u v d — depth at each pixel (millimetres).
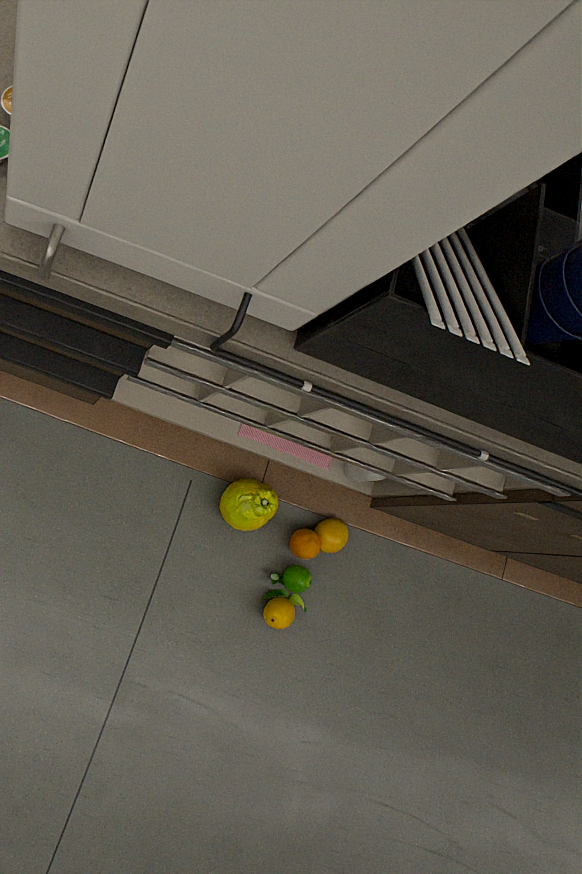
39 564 1342
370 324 516
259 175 411
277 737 1271
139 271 622
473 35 253
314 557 1357
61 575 1338
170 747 1263
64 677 1292
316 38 291
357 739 1271
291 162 386
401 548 1365
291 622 1275
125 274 641
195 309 635
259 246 494
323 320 575
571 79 250
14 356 1056
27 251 643
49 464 1389
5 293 872
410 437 810
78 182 509
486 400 559
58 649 1304
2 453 1391
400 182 360
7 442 1396
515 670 1307
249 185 426
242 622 1324
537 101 268
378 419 799
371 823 1231
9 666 1294
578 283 455
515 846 1221
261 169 404
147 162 447
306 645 1315
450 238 563
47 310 873
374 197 383
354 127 336
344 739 1271
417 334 499
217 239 509
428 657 1312
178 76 355
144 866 1207
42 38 367
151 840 1219
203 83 352
